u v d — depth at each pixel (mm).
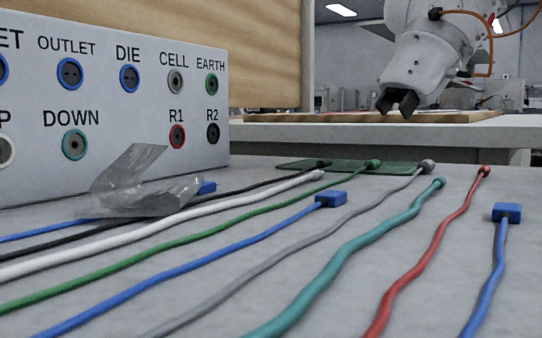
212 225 319
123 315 180
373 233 275
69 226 319
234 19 1515
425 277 218
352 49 8925
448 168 611
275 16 1749
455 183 489
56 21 404
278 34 1777
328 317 177
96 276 216
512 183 486
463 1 520
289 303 190
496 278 207
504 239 280
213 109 609
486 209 362
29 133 388
